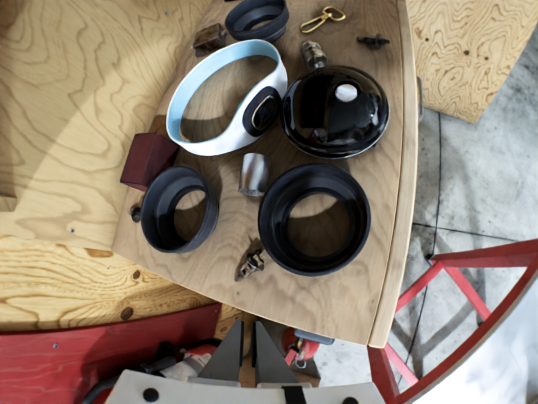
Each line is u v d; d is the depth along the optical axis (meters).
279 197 0.256
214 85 0.369
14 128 0.196
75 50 0.243
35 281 0.247
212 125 0.347
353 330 0.218
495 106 0.950
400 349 0.878
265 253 0.254
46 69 0.215
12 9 0.143
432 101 1.021
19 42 0.170
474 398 0.198
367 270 0.229
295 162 0.287
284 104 0.257
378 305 0.218
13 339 0.196
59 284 0.284
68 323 0.294
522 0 0.327
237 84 0.352
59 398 0.245
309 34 0.333
